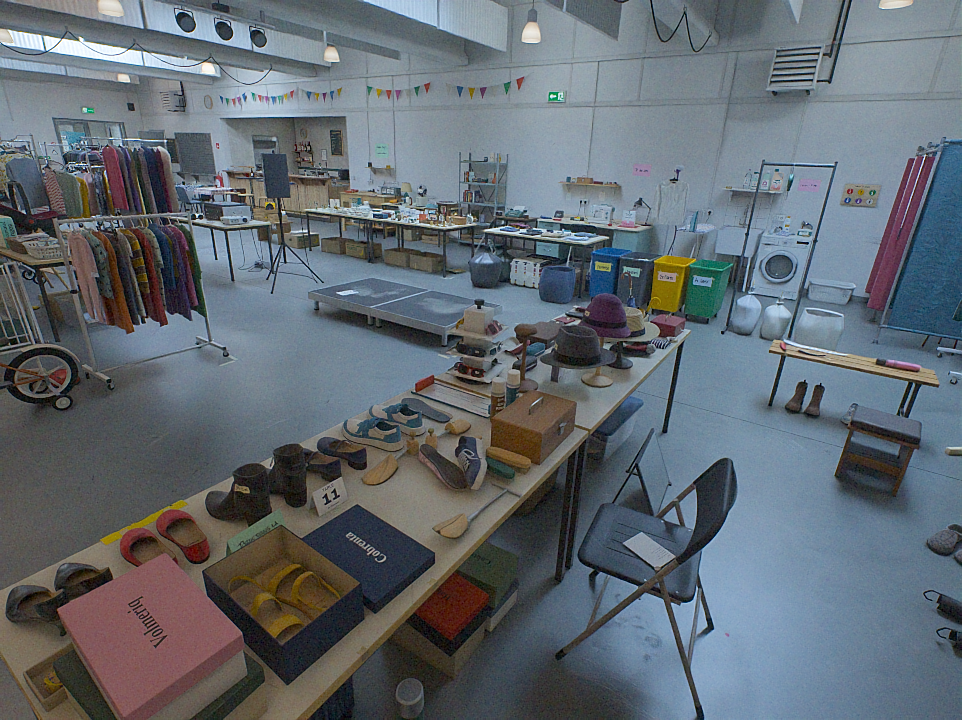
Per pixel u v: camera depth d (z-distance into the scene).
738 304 5.539
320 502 1.458
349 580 1.126
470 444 1.693
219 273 7.382
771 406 3.919
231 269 6.912
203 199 13.249
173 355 4.438
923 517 2.720
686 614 2.077
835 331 4.888
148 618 0.879
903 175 6.425
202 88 14.345
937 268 5.011
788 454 3.271
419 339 5.054
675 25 6.302
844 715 1.715
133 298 3.748
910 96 6.294
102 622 0.869
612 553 1.774
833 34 6.544
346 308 5.468
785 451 3.305
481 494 1.576
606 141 8.530
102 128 18.165
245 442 3.169
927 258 5.023
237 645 0.856
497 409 1.960
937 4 5.956
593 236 6.994
